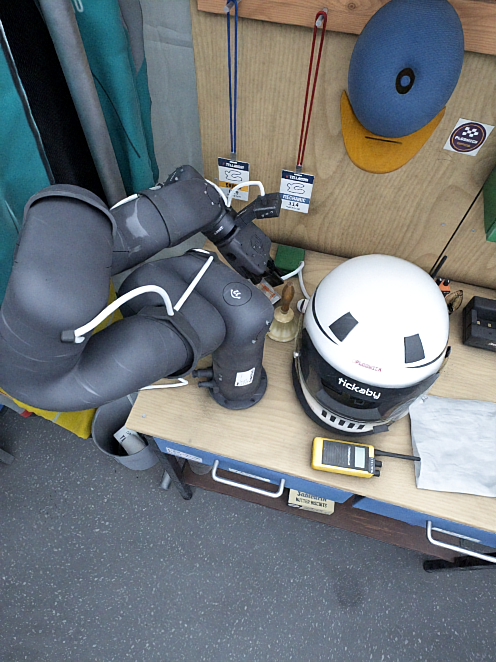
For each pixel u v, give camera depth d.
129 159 0.844
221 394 0.851
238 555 1.470
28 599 1.390
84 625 1.357
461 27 0.578
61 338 0.367
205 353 0.551
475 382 0.893
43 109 0.686
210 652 1.328
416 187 0.857
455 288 1.025
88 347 0.463
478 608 1.405
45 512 1.529
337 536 1.508
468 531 0.796
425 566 1.455
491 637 1.365
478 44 0.618
